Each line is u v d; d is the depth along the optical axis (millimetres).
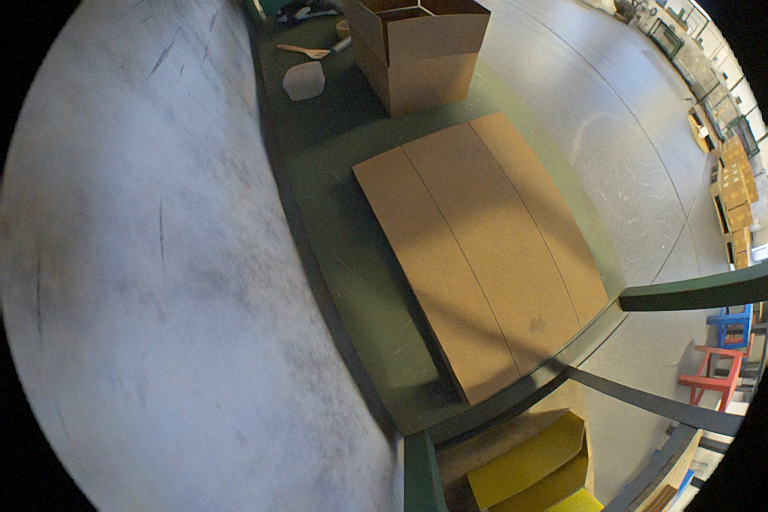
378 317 441
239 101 433
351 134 526
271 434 156
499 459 390
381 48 330
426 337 428
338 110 545
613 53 919
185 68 202
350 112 541
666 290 252
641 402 184
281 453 148
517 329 375
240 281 245
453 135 458
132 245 103
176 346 115
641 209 644
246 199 343
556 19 989
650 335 532
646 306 313
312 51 611
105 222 77
